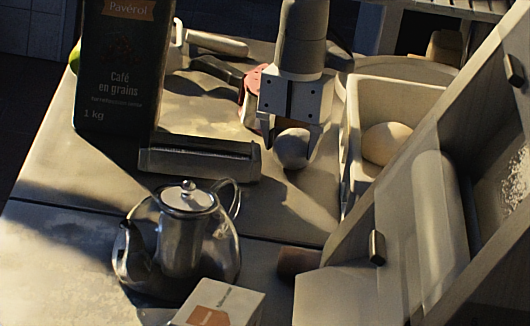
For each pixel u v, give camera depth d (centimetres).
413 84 250.4
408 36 473.6
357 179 215.2
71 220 212.1
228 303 156.7
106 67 232.9
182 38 271.6
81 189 220.9
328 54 229.5
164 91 257.2
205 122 248.6
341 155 242.0
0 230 206.7
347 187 226.1
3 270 197.6
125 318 191.8
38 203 216.1
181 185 196.8
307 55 225.6
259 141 245.3
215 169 229.6
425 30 464.5
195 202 197.2
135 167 230.0
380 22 385.8
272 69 231.2
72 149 232.1
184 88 259.7
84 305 193.1
